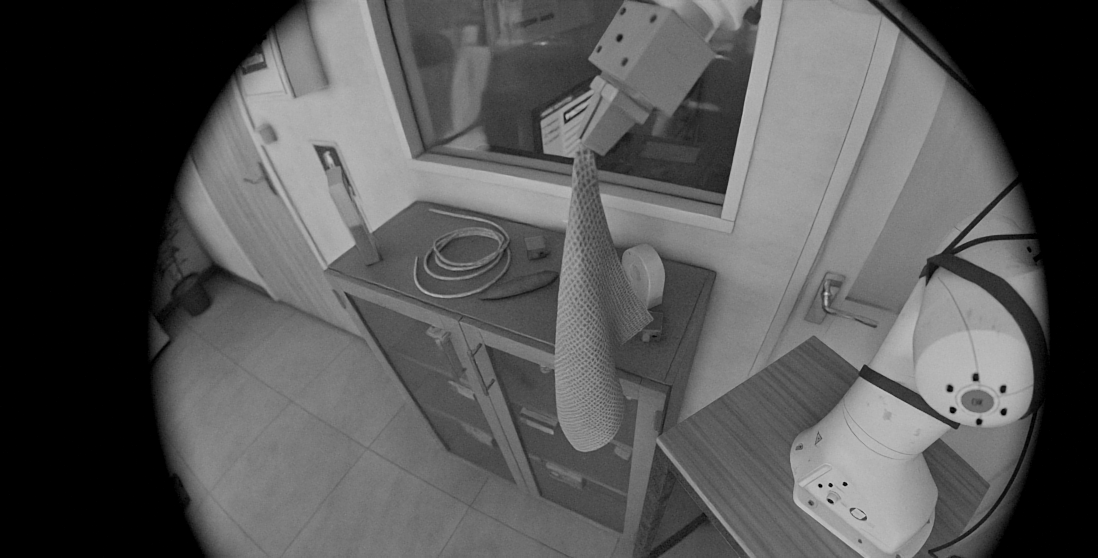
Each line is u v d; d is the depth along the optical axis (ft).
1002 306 0.759
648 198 2.790
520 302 2.705
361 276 2.948
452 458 5.575
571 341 1.467
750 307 3.013
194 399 6.237
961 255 0.973
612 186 2.920
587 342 1.460
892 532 1.429
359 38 2.695
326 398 6.286
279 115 3.718
